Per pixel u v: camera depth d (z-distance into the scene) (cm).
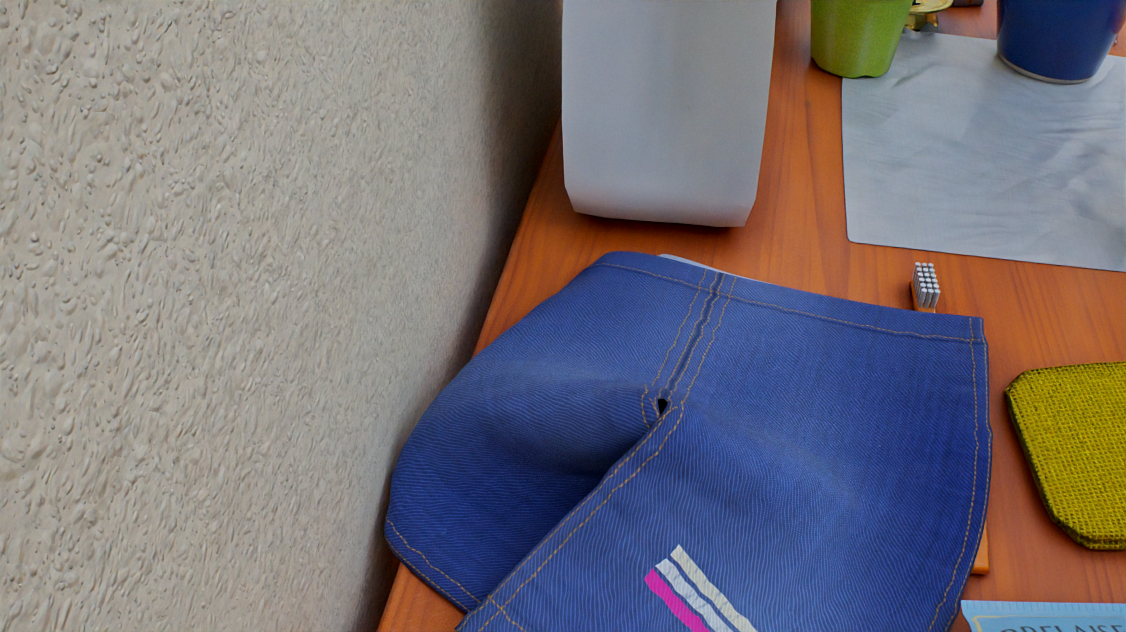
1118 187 60.2
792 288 52.2
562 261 54.6
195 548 26.2
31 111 17.7
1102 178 61.0
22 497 18.5
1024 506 41.3
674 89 52.1
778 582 37.5
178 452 24.9
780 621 37.0
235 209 26.7
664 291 51.2
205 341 25.8
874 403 45.7
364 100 35.7
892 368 47.3
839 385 46.7
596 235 56.4
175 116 23.0
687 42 49.8
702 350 48.1
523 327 47.5
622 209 55.3
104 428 21.4
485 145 55.2
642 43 49.9
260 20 26.7
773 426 44.3
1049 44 68.3
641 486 36.8
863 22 66.9
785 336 49.4
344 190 34.8
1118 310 51.1
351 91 34.3
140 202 21.9
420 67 41.8
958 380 45.7
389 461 43.5
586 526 36.9
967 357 46.5
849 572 38.6
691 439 37.0
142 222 22.1
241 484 28.8
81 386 20.3
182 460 25.1
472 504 41.6
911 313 49.9
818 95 68.9
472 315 56.5
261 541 30.5
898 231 56.5
